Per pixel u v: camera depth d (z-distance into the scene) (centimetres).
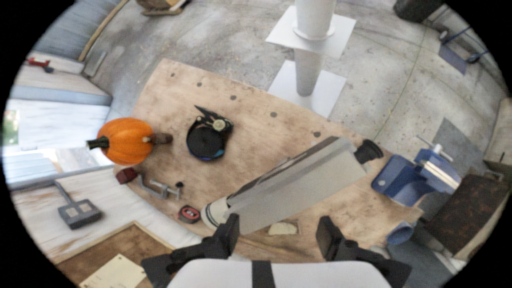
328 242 9.8
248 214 17.4
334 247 9.0
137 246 33.8
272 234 43.9
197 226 50.7
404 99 105.9
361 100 114.4
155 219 49.6
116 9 152.9
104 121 173.4
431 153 27.2
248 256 48.2
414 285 37.6
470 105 87.0
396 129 110.3
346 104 117.2
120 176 49.8
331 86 116.8
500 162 60.4
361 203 39.4
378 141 114.6
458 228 52.1
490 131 80.7
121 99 162.7
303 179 16.3
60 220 24.0
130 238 35.2
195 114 46.3
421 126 104.6
